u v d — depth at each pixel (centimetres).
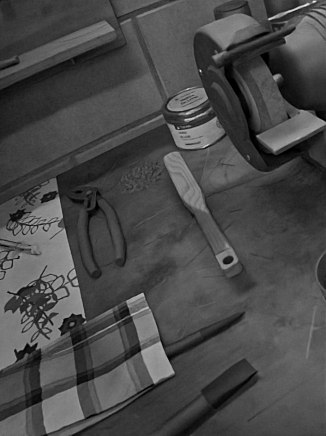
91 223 63.4
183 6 81.6
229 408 36.4
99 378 39.4
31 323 47.9
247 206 60.3
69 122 76.6
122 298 49.7
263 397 36.9
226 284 49.1
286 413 35.3
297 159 67.5
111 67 77.8
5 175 72.6
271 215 57.8
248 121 54.3
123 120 82.4
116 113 81.2
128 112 82.5
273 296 46.5
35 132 73.5
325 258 42.2
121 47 77.7
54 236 61.9
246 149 54.0
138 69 80.8
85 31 68.2
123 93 80.7
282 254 51.6
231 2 77.7
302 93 52.4
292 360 39.6
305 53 50.8
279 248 52.5
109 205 64.5
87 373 40.3
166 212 62.4
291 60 51.1
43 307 50.0
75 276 54.0
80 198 67.3
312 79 51.2
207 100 74.1
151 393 38.6
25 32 65.6
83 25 70.6
